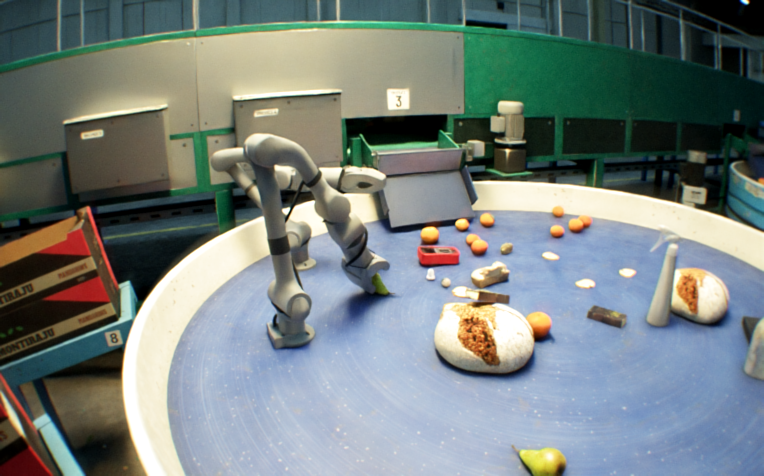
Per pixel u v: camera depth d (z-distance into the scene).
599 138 2.545
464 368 0.964
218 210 1.976
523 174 2.221
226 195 1.969
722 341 0.946
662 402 0.782
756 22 17.381
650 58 2.525
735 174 2.563
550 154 2.455
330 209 1.074
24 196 1.655
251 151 0.947
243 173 1.506
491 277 1.373
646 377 0.871
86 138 1.553
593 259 1.530
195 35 1.735
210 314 1.237
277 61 1.878
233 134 1.911
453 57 2.118
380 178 1.393
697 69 2.713
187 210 2.011
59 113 1.621
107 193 1.794
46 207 1.707
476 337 0.948
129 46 1.653
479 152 1.971
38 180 1.663
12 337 1.135
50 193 1.699
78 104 1.642
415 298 1.317
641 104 2.592
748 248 1.404
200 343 1.091
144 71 1.705
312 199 2.188
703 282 1.057
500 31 2.153
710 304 1.013
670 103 2.687
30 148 1.610
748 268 1.345
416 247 1.705
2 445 0.515
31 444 0.581
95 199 1.781
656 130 2.703
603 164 2.602
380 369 0.993
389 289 1.378
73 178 1.574
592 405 0.815
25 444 0.552
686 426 0.698
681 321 1.072
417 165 1.948
